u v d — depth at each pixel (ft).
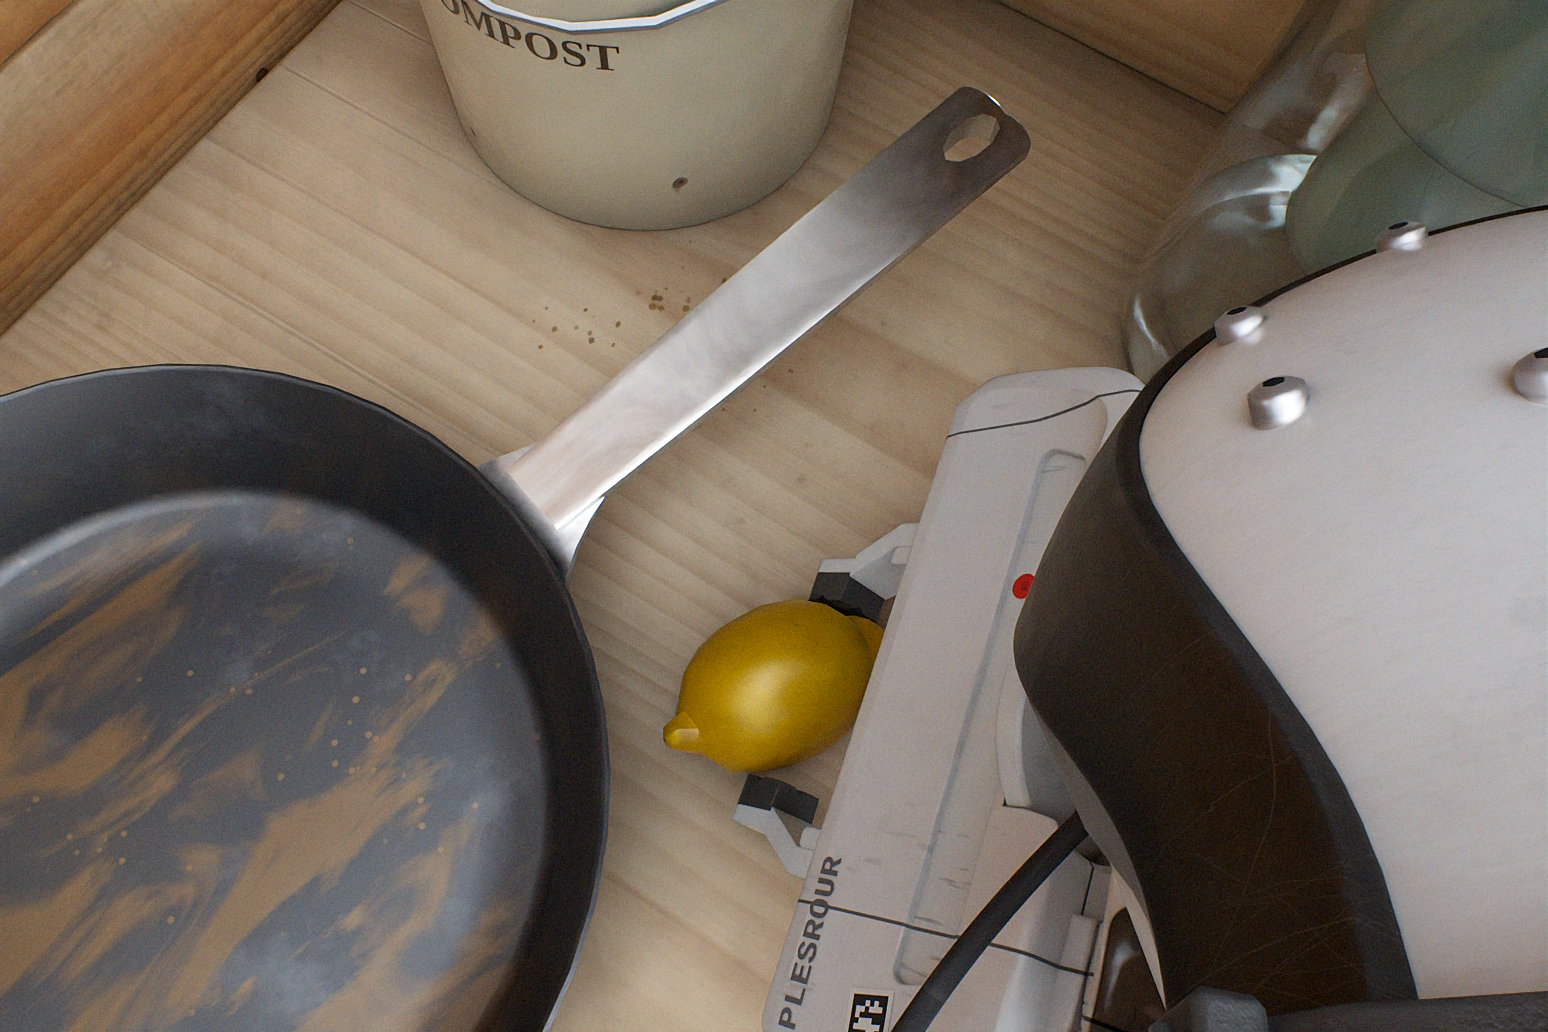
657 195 1.426
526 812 1.218
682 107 1.285
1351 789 0.254
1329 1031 0.195
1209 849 0.263
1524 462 0.283
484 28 1.221
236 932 1.166
